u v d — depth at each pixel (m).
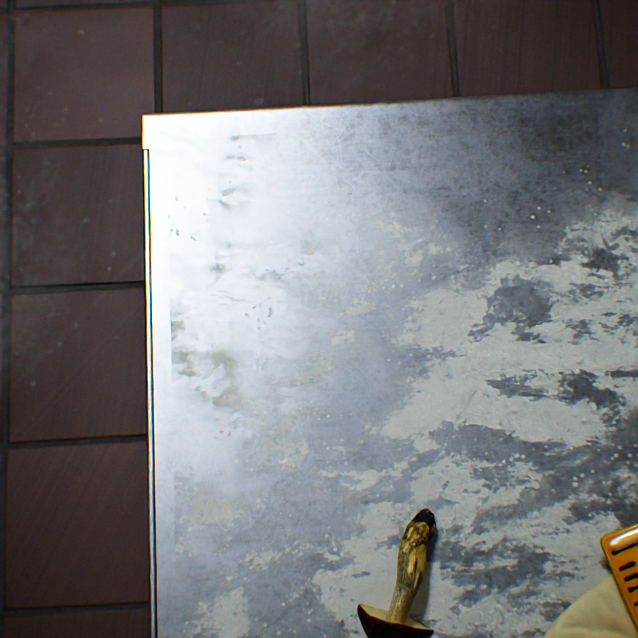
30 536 1.376
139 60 1.532
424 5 1.548
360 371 0.545
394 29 1.540
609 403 0.540
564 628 0.504
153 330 0.551
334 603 0.518
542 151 0.572
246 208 0.566
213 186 0.570
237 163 0.572
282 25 1.544
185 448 0.537
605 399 0.541
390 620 0.495
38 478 1.393
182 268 0.559
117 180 1.489
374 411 0.540
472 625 0.515
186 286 0.557
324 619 0.517
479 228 0.563
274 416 0.540
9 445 1.405
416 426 0.538
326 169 0.571
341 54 1.531
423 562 0.509
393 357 0.547
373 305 0.553
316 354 0.547
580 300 0.552
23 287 1.455
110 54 1.535
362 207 0.566
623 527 0.526
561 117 0.577
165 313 0.553
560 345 0.547
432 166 0.571
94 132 1.507
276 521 0.528
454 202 0.566
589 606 0.506
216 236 0.563
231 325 0.551
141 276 1.456
